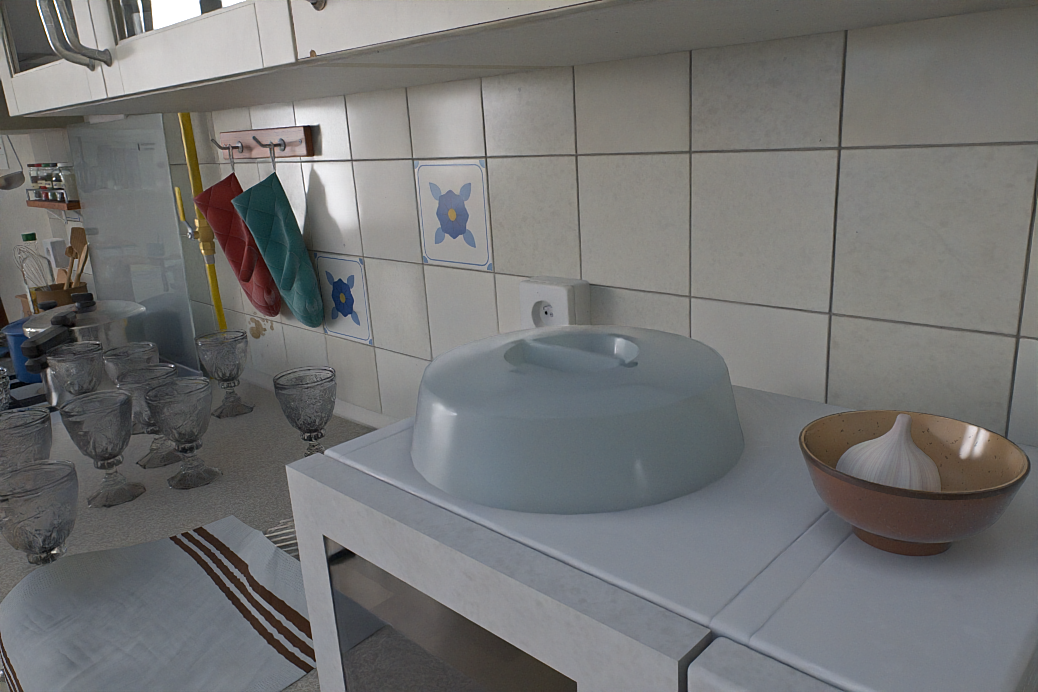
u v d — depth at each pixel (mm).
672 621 364
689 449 546
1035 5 562
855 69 657
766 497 471
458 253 1074
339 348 1359
